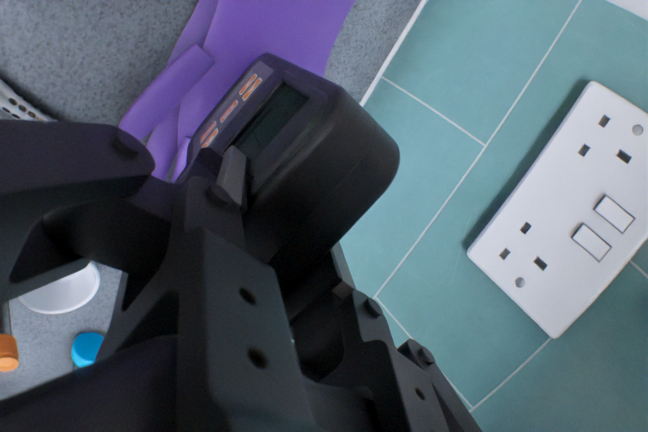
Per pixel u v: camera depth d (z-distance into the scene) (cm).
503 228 23.8
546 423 21.4
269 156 9.2
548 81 22.6
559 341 21.5
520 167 24.0
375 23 28.2
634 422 17.5
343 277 9.2
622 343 18.8
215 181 8.8
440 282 27.7
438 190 28.2
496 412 23.9
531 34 23.2
